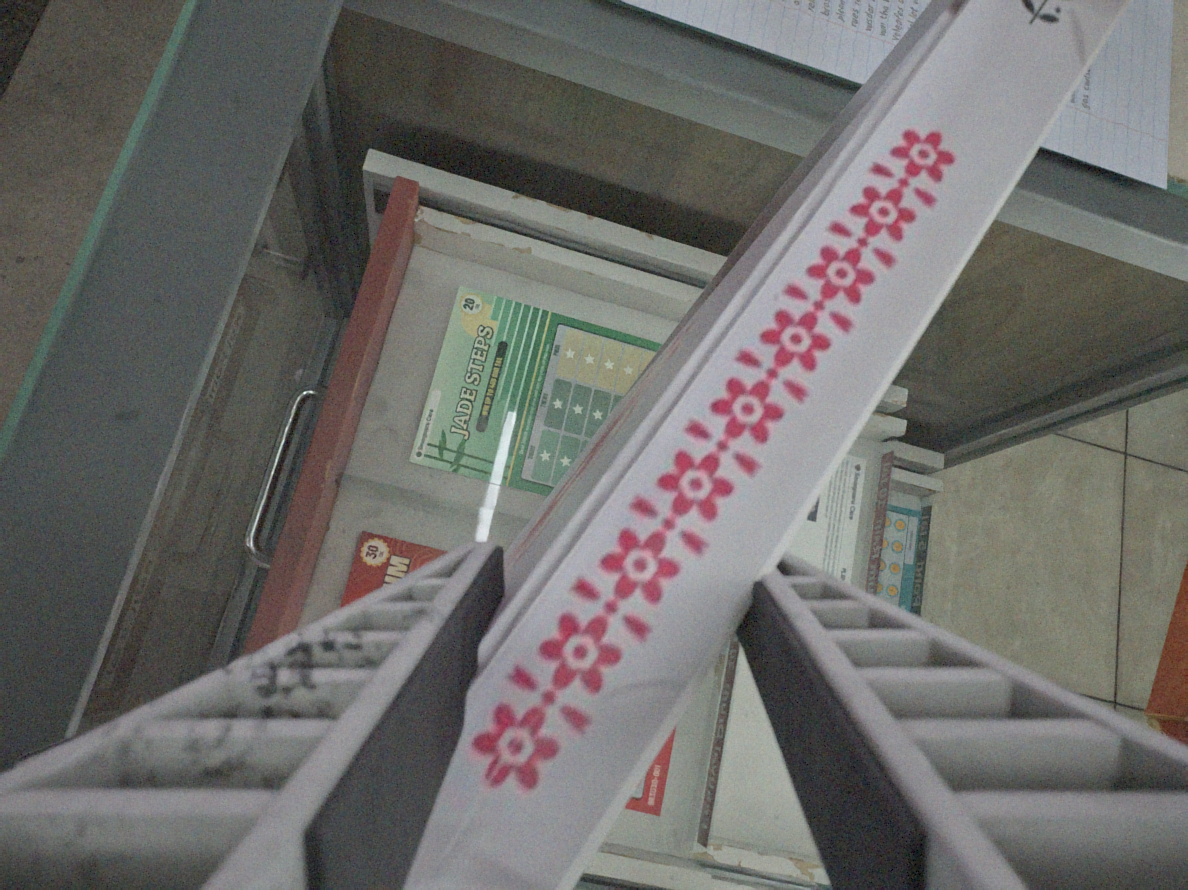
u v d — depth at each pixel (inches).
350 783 1.99
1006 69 4.65
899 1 14.79
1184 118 15.50
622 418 6.72
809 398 3.95
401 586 3.66
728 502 3.75
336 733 2.19
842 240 4.22
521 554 6.25
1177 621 12.83
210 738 2.20
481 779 3.30
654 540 3.65
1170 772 2.00
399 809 2.40
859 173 4.39
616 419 7.86
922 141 4.45
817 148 9.64
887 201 4.31
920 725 2.21
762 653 3.53
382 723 2.32
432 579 3.80
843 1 14.54
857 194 4.33
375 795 2.17
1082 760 2.14
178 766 2.21
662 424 3.89
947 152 4.44
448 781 3.30
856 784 2.12
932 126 4.48
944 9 5.25
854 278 4.15
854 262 4.17
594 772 3.39
